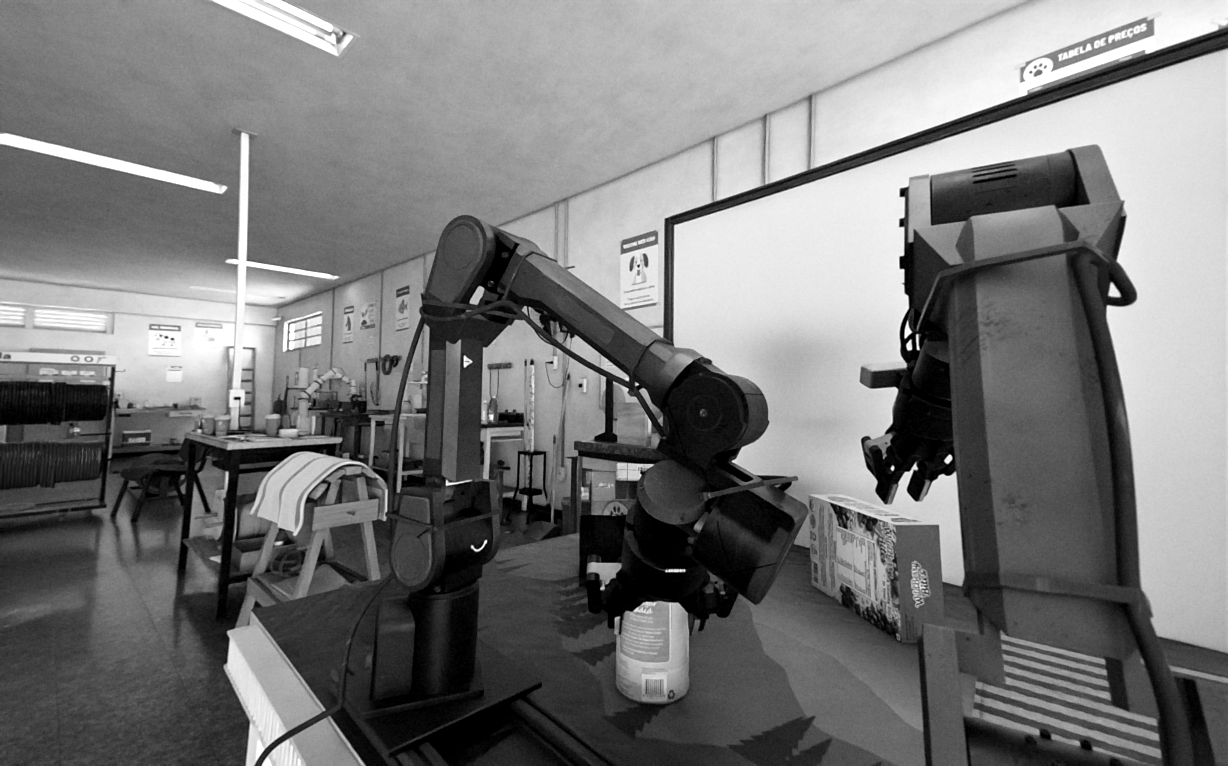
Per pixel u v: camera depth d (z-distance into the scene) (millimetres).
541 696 550
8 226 6446
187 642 2579
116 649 2535
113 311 10135
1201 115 745
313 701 558
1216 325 725
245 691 640
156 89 3493
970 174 312
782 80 3188
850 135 3167
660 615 541
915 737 504
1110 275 244
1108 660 210
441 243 505
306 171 4606
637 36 2818
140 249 7285
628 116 3568
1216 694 179
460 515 538
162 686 2208
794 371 1127
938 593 699
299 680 600
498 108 3511
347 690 519
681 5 2610
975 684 601
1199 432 731
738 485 376
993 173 305
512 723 504
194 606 3003
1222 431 717
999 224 259
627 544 438
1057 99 844
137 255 7602
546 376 5124
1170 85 767
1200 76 748
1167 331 754
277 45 3005
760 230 1205
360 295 8607
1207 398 727
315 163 4443
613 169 4365
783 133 3468
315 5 2695
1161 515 752
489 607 769
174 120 3865
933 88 2885
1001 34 2700
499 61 3042
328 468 2323
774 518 363
